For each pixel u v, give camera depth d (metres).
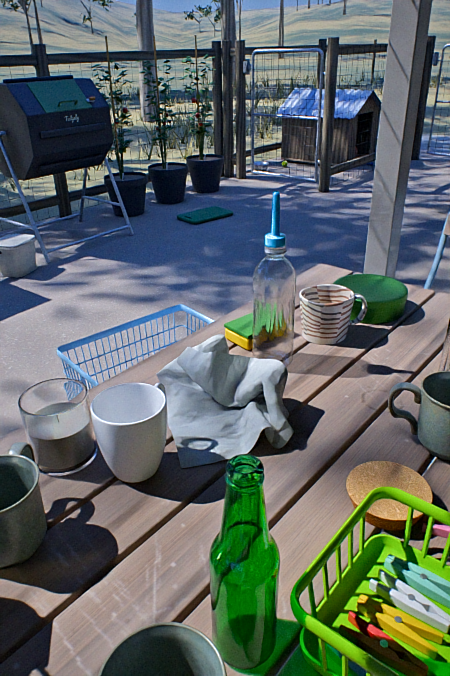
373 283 1.040
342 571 0.529
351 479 0.603
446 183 5.061
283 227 3.973
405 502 0.516
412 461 0.663
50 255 3.551
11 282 3.155
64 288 3.058
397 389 0.661
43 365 2.319
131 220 4.223
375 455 0.674
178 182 4.536
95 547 0.560
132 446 0.593
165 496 0.621
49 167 3.341
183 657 0.399
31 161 3.214
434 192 4.775
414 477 0.602
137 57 4.376
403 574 0.509
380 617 0.469
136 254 3.530
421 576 0.504
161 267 3.313
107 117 3.491
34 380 2.216
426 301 1.084
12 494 0.576
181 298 2.900
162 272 3.239
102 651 0.463
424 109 5.829
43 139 3.197
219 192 4.956
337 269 1.226
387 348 0.907
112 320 2.686
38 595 0.512
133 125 9.454
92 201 4.849
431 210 4.277
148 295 2.945
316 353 0.898
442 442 0.642
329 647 0.447
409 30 1.361
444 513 0.493
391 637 0.453
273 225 0.770
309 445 0.694
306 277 1.189
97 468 0.665
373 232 1.631
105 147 3.576
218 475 0.656
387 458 0.669
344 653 0.391
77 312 2.776
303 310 0.916
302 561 0.539
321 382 0.821
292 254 3.462
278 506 0.604
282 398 0.787
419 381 0.818
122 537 0.570
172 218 4.246
